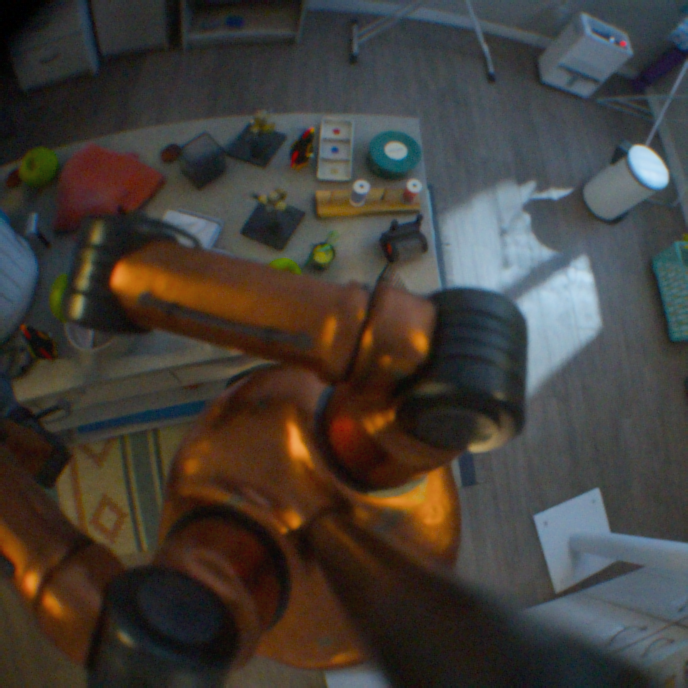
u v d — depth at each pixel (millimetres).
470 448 420
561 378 2224
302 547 459
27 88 810
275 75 1495
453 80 1916
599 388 2330
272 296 290
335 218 871
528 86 2128
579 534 2188
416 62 1814
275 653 468
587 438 2297
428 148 1878
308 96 1586
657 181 1978
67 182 537
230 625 309
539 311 2165
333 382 339
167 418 1351
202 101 1354
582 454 2283
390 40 1735
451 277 1957
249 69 1429
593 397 2312
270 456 449
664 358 2550
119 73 1108
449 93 1910
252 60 1427
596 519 2312
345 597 206
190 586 305
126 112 1183
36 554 224
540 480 2176
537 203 2157
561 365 2224
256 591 374
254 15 1311
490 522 2062
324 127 835
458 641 105
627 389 2417
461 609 120
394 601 149
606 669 88
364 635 160
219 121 721
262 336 291
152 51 1163
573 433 2258
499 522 2082
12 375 545
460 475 1991
